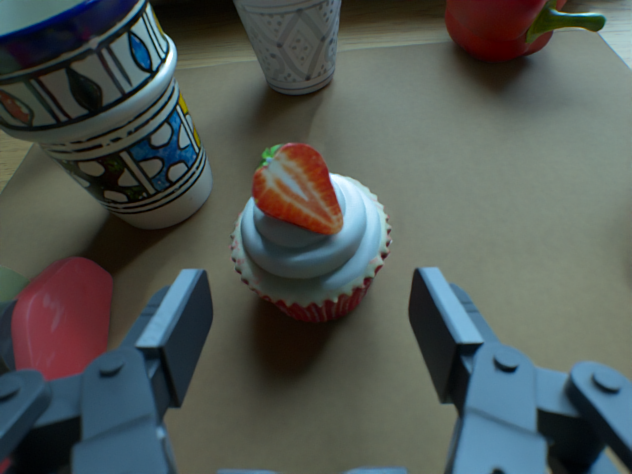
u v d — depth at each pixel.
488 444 0.052
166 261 0.191
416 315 0.112
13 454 0.066
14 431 0.061
